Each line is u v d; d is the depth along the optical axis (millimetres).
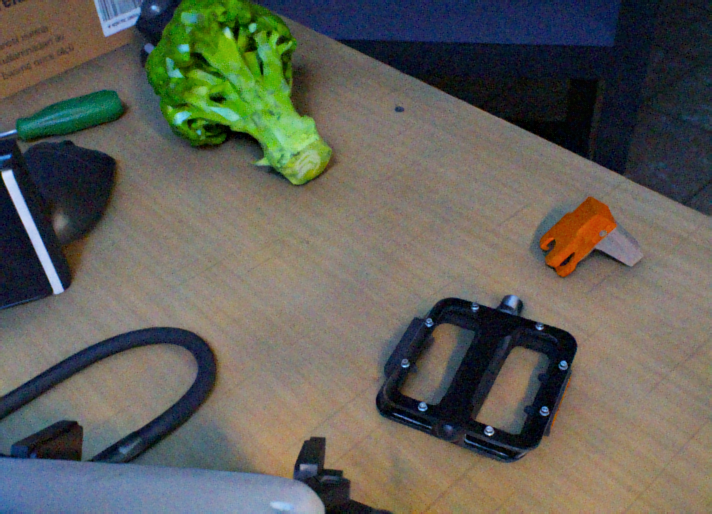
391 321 545
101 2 844
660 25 2633
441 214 629
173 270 598
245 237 622
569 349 488
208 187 675
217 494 172
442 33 1232
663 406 479
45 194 620
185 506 160
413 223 623
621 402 483
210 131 713
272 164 648
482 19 1261
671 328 525
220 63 641
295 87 794
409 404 464
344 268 588
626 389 490
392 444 470
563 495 438
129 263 607
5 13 775
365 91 780
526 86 2389
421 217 628
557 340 495
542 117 2255
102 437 486
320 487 214
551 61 1175
